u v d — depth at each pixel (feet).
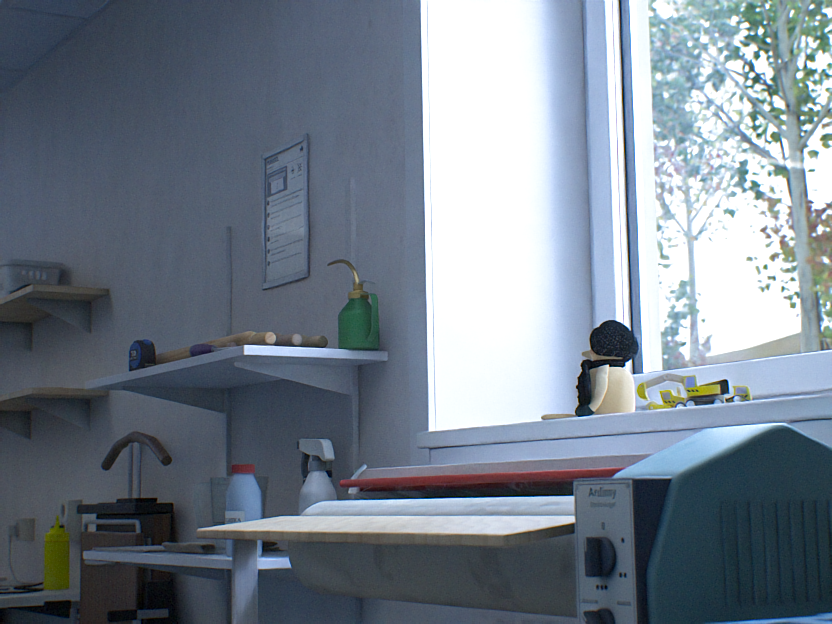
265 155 10.905
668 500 5.169
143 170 13.104
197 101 12.130
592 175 9.412
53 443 14.868
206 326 11.741
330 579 7.508
